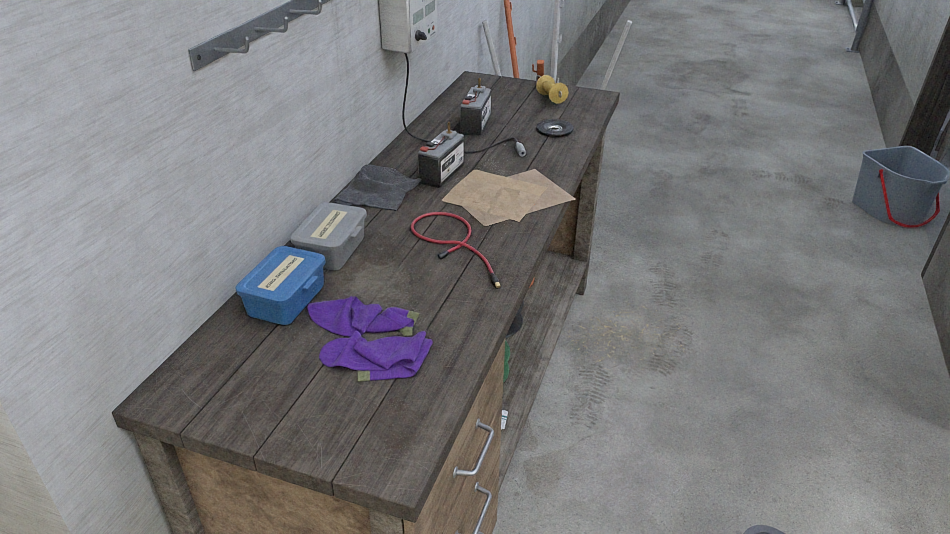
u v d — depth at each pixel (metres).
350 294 1.522
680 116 4.433
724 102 4.625
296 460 1.160
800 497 2.135
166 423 1.221
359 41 1.825
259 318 1.445
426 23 1.982
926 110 3.671
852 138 4.201
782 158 3.976
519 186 1.912
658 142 4.124
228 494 1.333
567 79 4.513
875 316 2.843
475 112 2.132
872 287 3.001
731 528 2.045
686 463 2.234
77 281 1.115
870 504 2.118
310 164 1.717
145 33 1.144
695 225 3.387
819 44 5.612
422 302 1.502
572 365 2.590
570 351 2.652
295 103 1.600
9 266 0.995
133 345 1.263
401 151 2.081
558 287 2.693
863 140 4.180
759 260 3.154
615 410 2.412
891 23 4.624
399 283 1.556
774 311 2.861
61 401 1.133
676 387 2.505
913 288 2.998
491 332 1.426
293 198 1.674
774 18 6.174
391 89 2.065
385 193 1.859
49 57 0.989
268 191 1.569
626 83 4.878
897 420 2.391
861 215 3.481
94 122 1.084
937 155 3.764
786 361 2.622
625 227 3.365
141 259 1.239
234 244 1.489
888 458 2.259
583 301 2.899
